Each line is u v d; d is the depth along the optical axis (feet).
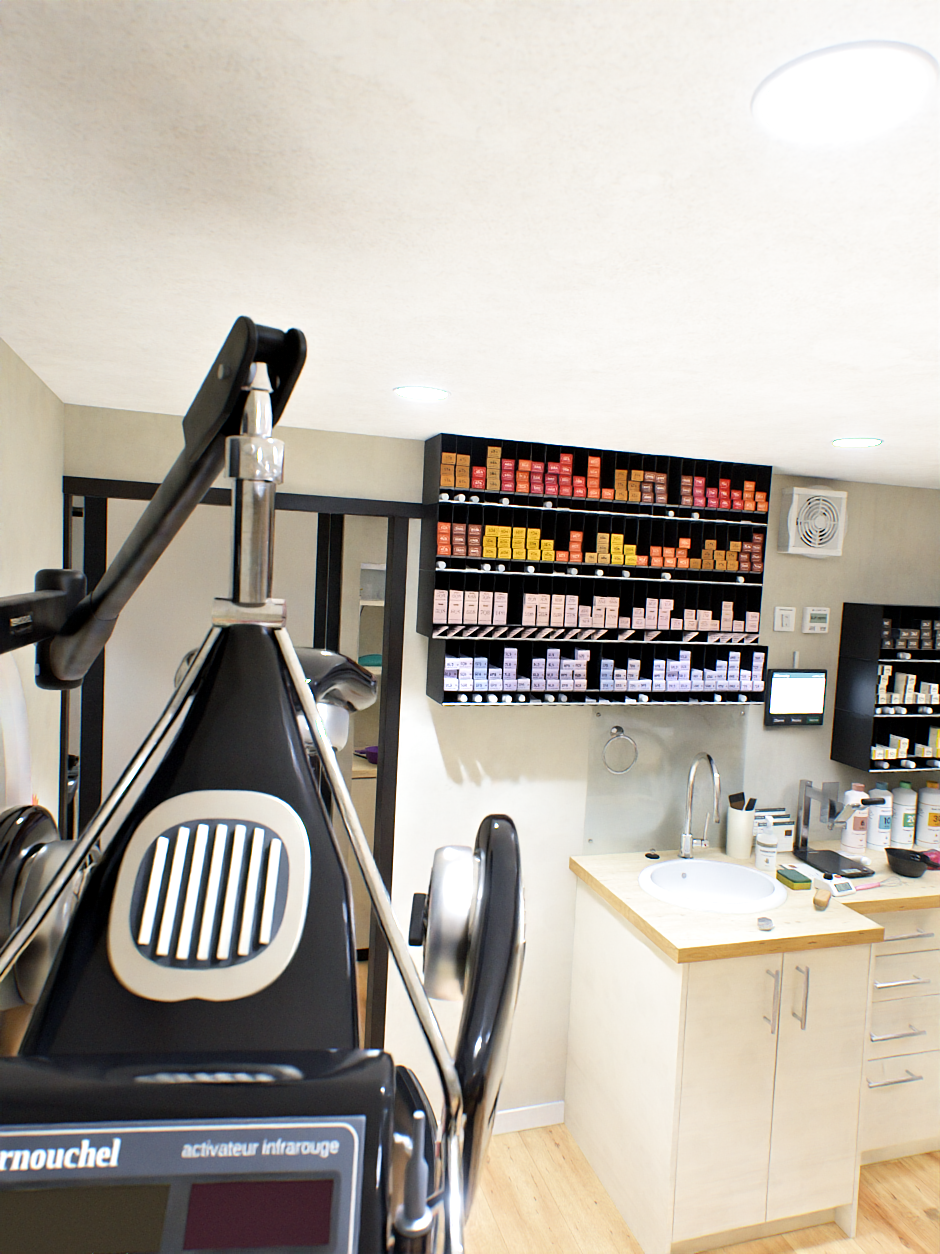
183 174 2.629
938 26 1.773
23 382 5.548
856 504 9.807
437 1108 8.804
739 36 1.824
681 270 3.215
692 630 8.614
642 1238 7.654
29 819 2.714
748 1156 7.495
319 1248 1.583
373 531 13.446
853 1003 7.725
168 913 1.944
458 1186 1.846
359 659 13.096
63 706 7.358
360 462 7.963
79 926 1.960
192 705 2.229
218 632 2.281
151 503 2.842
